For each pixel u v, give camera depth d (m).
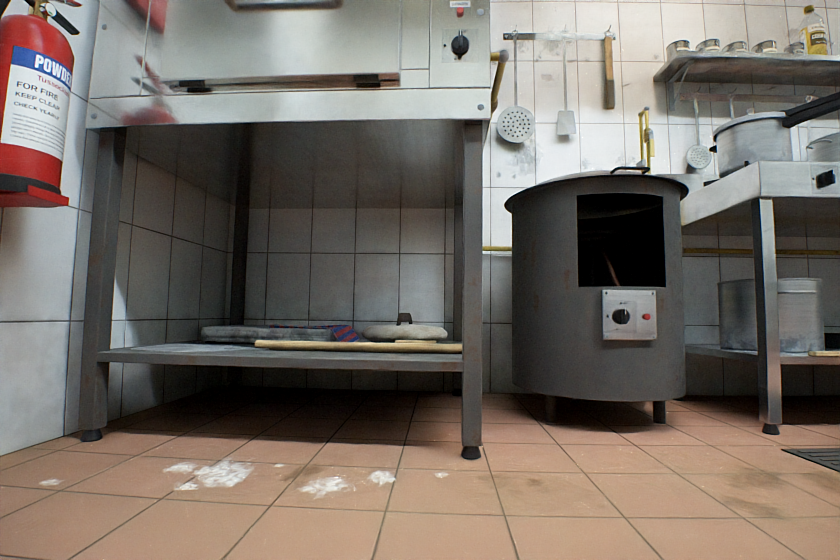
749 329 1.350
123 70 1.041
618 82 1.851
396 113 0.995
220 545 0.575
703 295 1.761
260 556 0.552
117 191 1.075
